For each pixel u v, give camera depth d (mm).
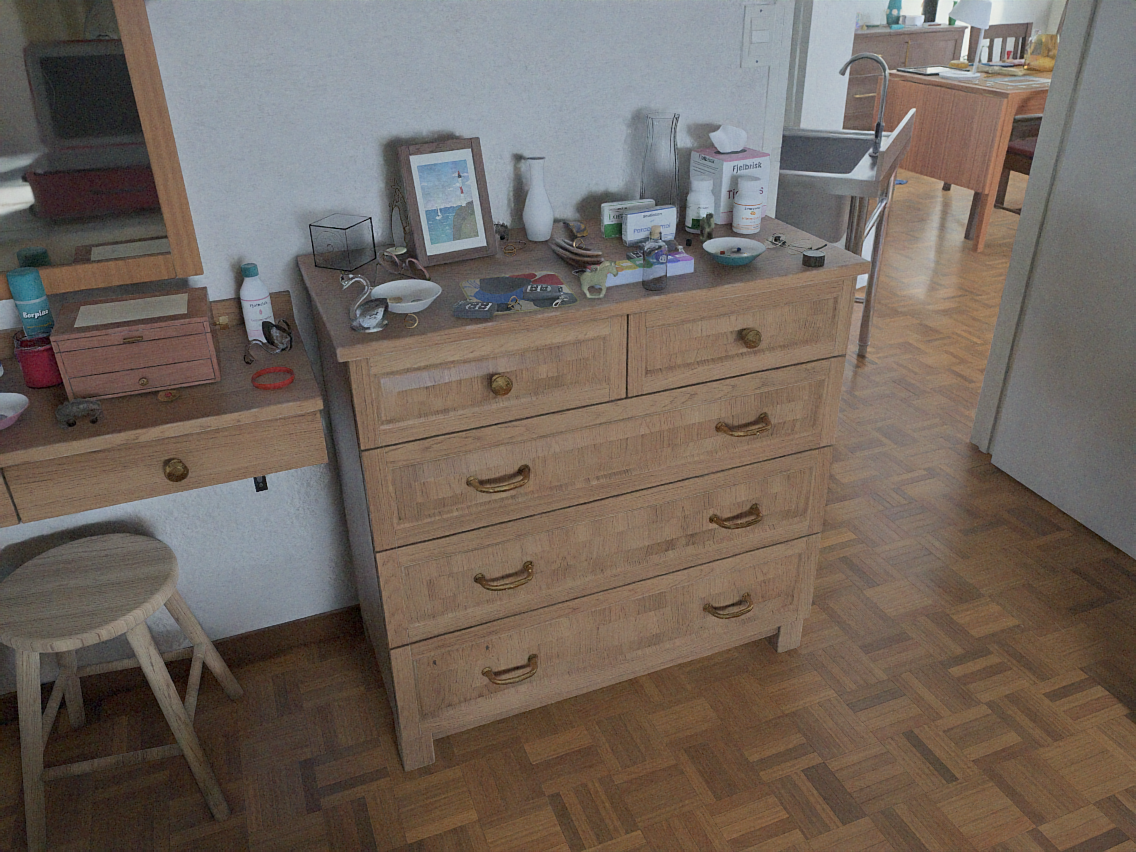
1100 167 2161
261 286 1558
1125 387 2195
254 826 1625
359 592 1965
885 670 1939
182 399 1401
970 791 1665
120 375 1391
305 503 1896
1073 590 2163
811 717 1826
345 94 1578
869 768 1714
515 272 1540
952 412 2968
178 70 1469
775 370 1603
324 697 1897
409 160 1522
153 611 1494
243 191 1585
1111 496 2286
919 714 1829
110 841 1604
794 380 1630
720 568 1772
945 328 3594
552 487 1539
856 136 3040
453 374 1373
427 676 1619
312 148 1596
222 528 1851
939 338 3507
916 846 1567
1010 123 4144
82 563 1585
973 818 1615
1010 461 2594
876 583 2197
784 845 1572
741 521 1740
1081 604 2118
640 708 1855
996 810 1629
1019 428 2540
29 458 1276
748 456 1669
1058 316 2349
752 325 1542
